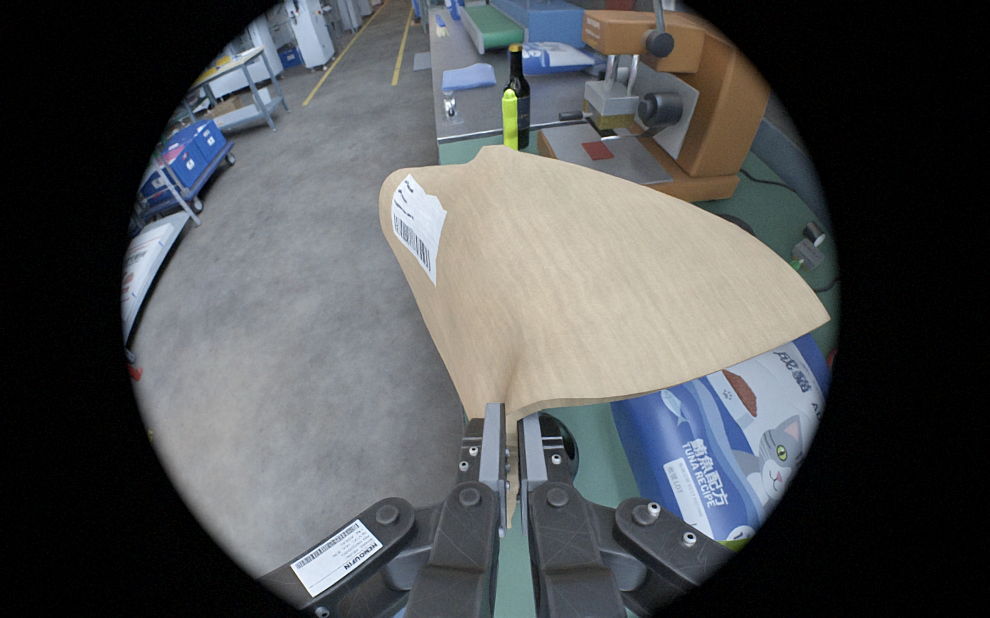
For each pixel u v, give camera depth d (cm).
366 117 285.9
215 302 159.2
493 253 13.4
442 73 105.0
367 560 5.6
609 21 34.2
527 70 90.2
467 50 122.2
